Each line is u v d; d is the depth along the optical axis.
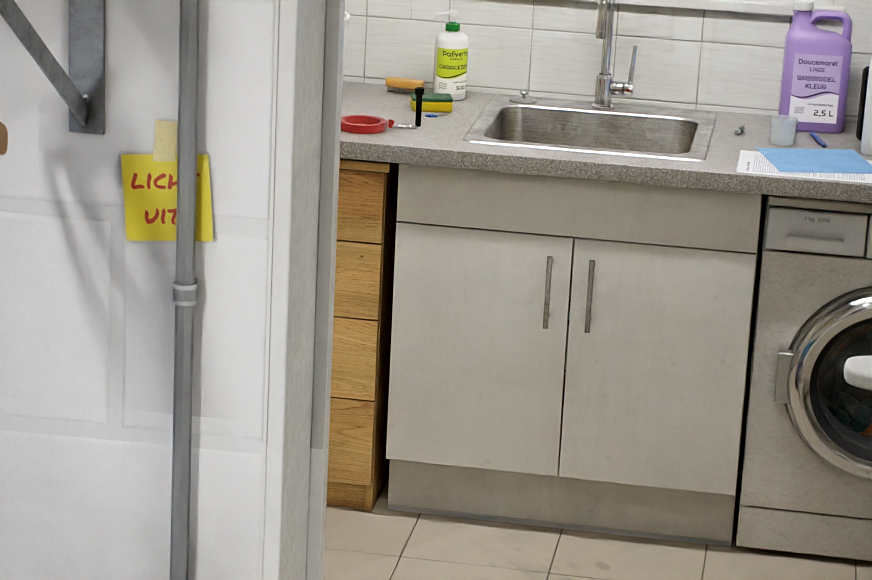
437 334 5.389
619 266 5.275
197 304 2.038
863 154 5.363
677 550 5.453
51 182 2.028
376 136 5.312
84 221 2.033
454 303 5.362
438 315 5.376
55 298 2.057
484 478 5.540
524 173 5.209
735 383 5.307
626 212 5.237
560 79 5.793
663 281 5.268
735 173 5.139
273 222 2.005
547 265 5.256
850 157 5.324
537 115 5.680
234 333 2.040
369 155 5.255
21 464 2.107
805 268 5.240
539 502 5.534
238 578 2.105
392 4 5.808
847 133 5.559
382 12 5.818
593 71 5.774
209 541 2.099
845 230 5.198
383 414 5.618
